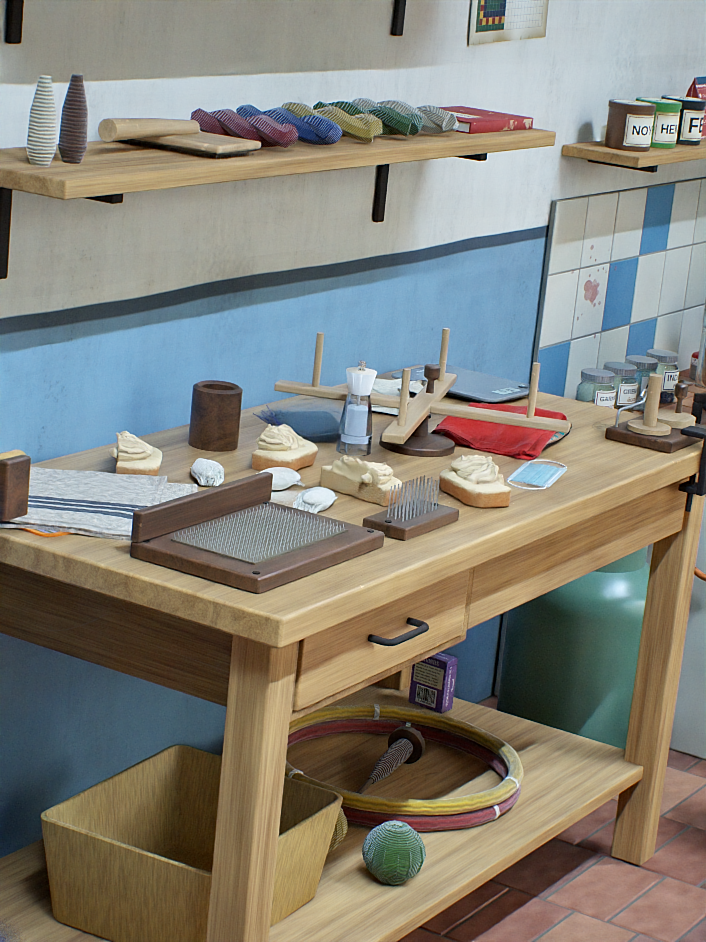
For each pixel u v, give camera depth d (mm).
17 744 3417
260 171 3219
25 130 3123
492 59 4202
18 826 3465
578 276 4684
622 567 4261
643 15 4707
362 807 3612
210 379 3643
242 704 2821
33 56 3104
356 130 3506
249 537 2953
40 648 3414
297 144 3440
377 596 2920
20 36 3054
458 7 4054
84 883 3156
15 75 3081
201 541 2916
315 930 3263
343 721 3990
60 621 3036
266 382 3786
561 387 4728
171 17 3347
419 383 3905
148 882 3095
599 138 4658
